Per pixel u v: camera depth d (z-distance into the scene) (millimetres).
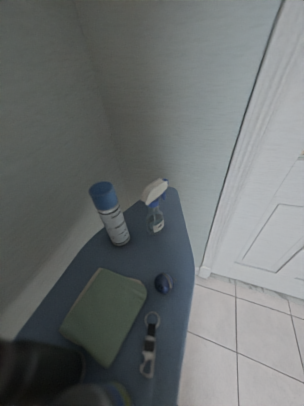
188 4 413
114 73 550
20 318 486
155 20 445
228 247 1046
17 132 388
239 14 400
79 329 393
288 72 427
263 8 387
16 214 416
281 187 673
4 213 393
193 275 469
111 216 450
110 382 323
